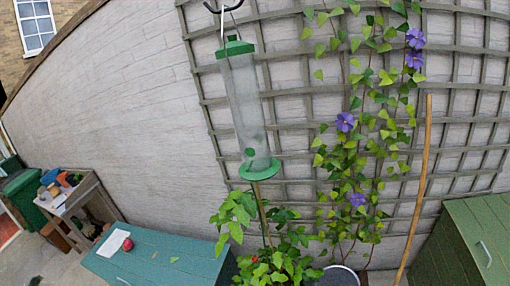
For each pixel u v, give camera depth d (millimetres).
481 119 550
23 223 2017
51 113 1170
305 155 827
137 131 1010
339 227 961
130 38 738
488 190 684
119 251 1080
